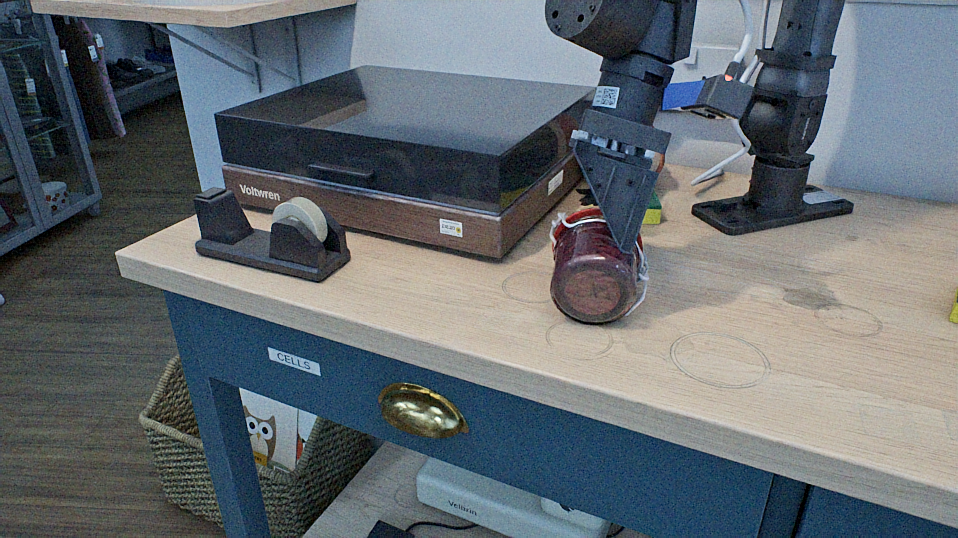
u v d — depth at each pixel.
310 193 0.774
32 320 2.113
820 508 0.508
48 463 1.558
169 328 2.064
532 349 0.565
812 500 0.509
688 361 0.548
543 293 0.648
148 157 3.534
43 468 1.544
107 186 3.159
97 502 1.453
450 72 1.076
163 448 1.360
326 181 0.764
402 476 1.297
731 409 0.495
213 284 0.681
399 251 0.732
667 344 0.570
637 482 0.579
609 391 0.516
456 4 1.023
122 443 1.615
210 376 0.810
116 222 2.785
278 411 1.439
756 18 0.850
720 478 0.538
